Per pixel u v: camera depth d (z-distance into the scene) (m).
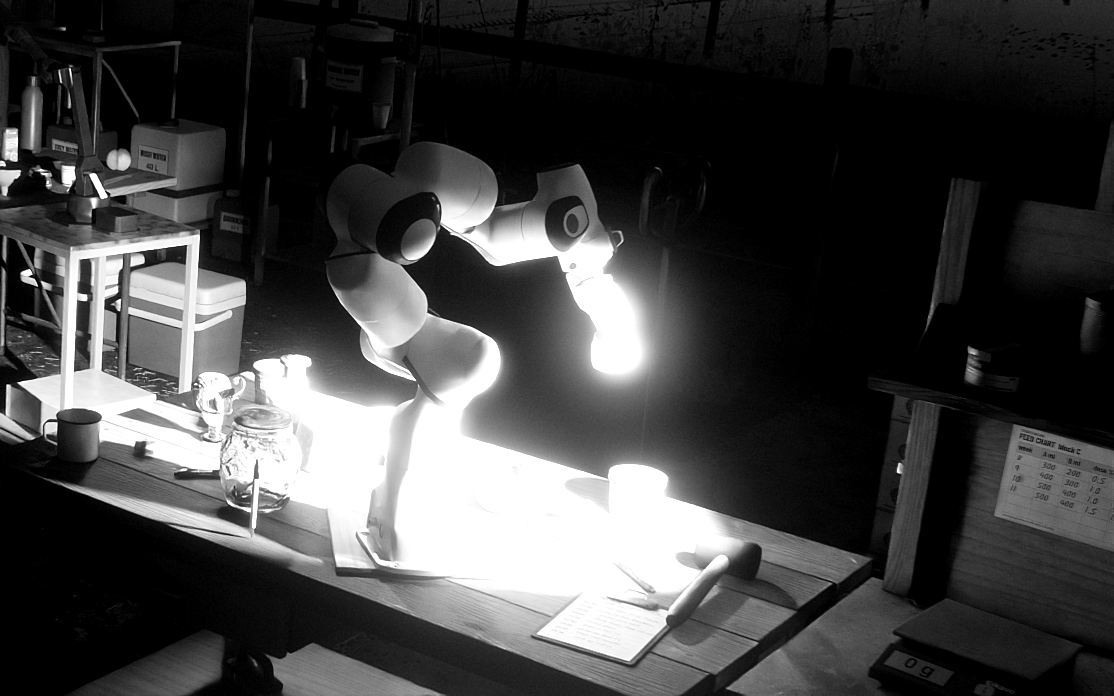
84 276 6.821
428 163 2.833
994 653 2.645
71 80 5.395
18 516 3.458
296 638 3.168
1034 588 2.873
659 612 2.967
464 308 7.844
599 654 2.806
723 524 3.373
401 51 6.967
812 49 17.474
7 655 3.544
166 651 3.953
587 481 3.542
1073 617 2.844
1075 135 6.541
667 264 4.552
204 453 3.543
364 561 3.067
